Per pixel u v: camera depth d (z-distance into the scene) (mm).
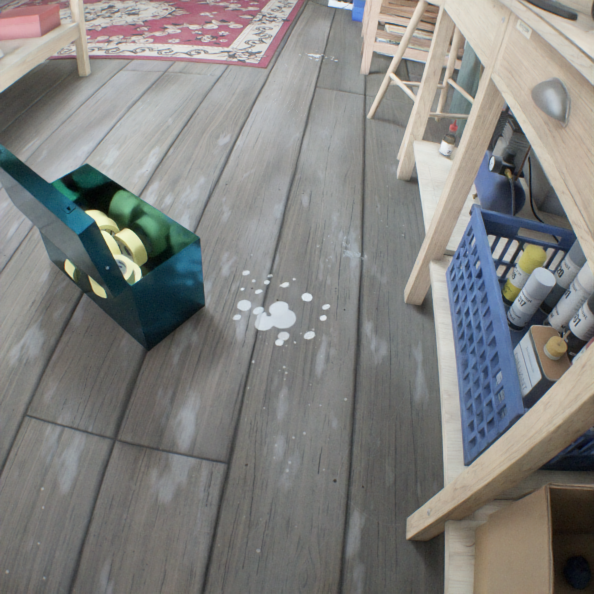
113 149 1545
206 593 691
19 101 1791
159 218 1015
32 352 964
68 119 1683
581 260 845
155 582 690
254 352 1047
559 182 468
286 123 1772
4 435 820
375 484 865
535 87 491
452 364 872
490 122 790
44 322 1024
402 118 1932
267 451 891
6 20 1539
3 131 1604
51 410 880
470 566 613
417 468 895
